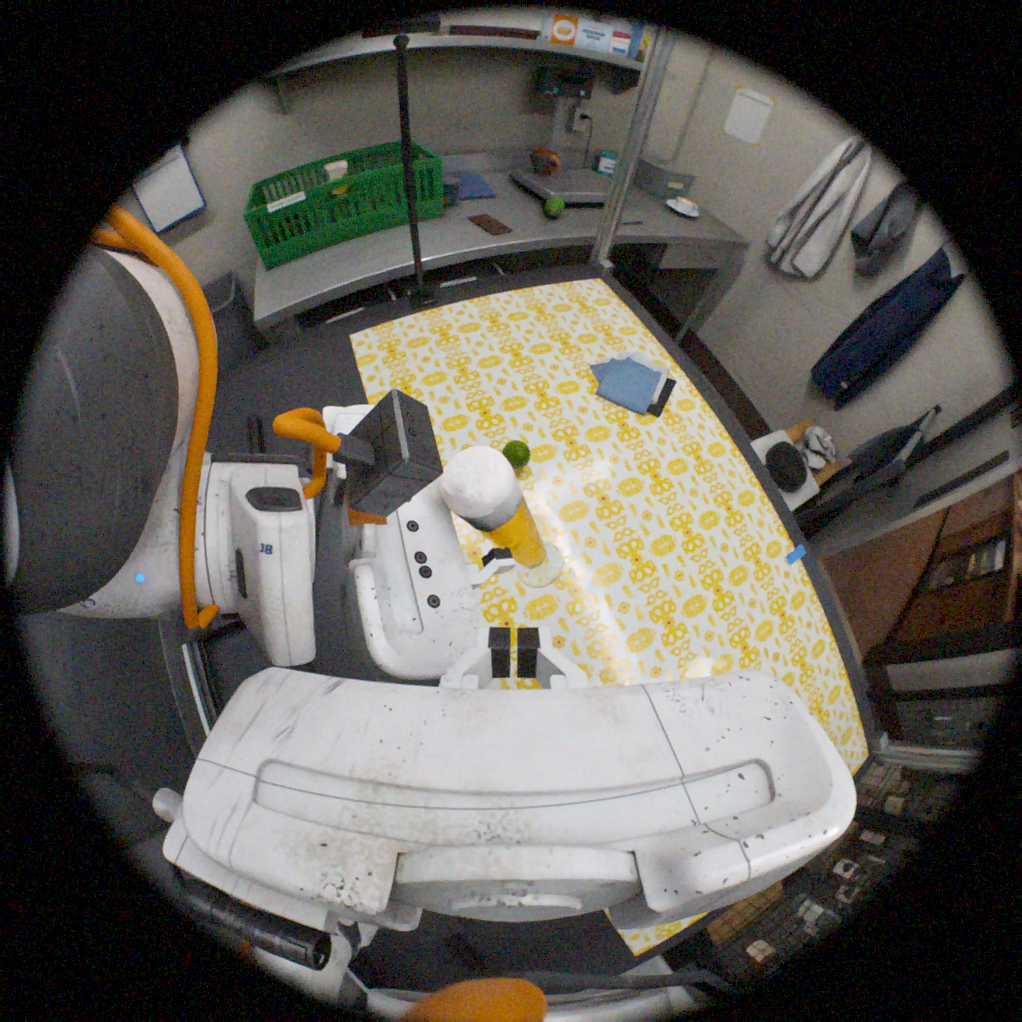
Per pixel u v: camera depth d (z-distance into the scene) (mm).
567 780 77
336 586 547
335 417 232
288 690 97
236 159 569
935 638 1019
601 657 552
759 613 600
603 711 99
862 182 530
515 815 69
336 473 204
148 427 51
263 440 617
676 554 624
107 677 563
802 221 854
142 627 812
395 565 196
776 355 1425
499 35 423
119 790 400
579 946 356
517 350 748
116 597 94
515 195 1000
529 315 795
